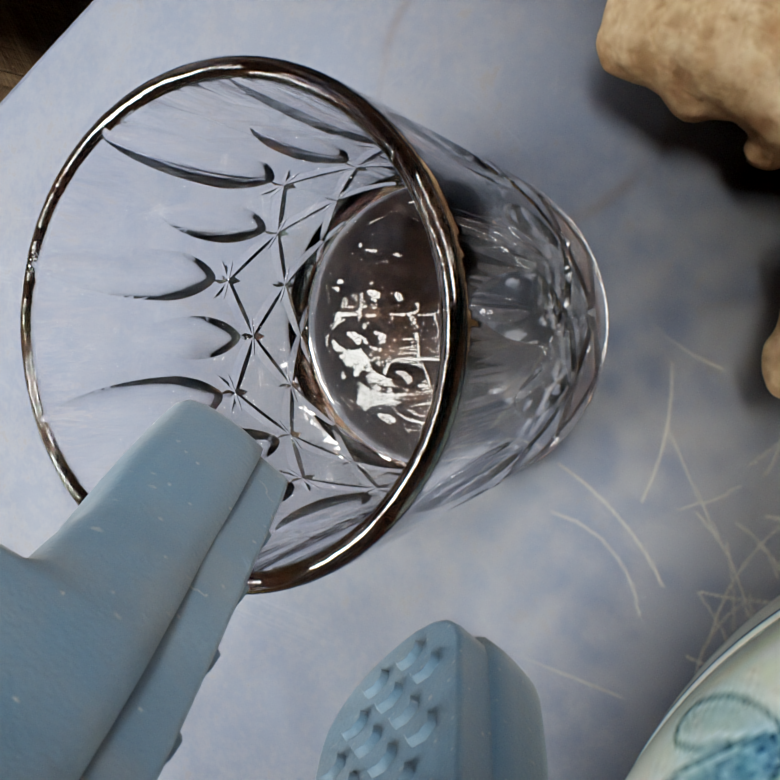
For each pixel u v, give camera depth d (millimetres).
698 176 170
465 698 62
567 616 192
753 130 146
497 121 199
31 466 309
